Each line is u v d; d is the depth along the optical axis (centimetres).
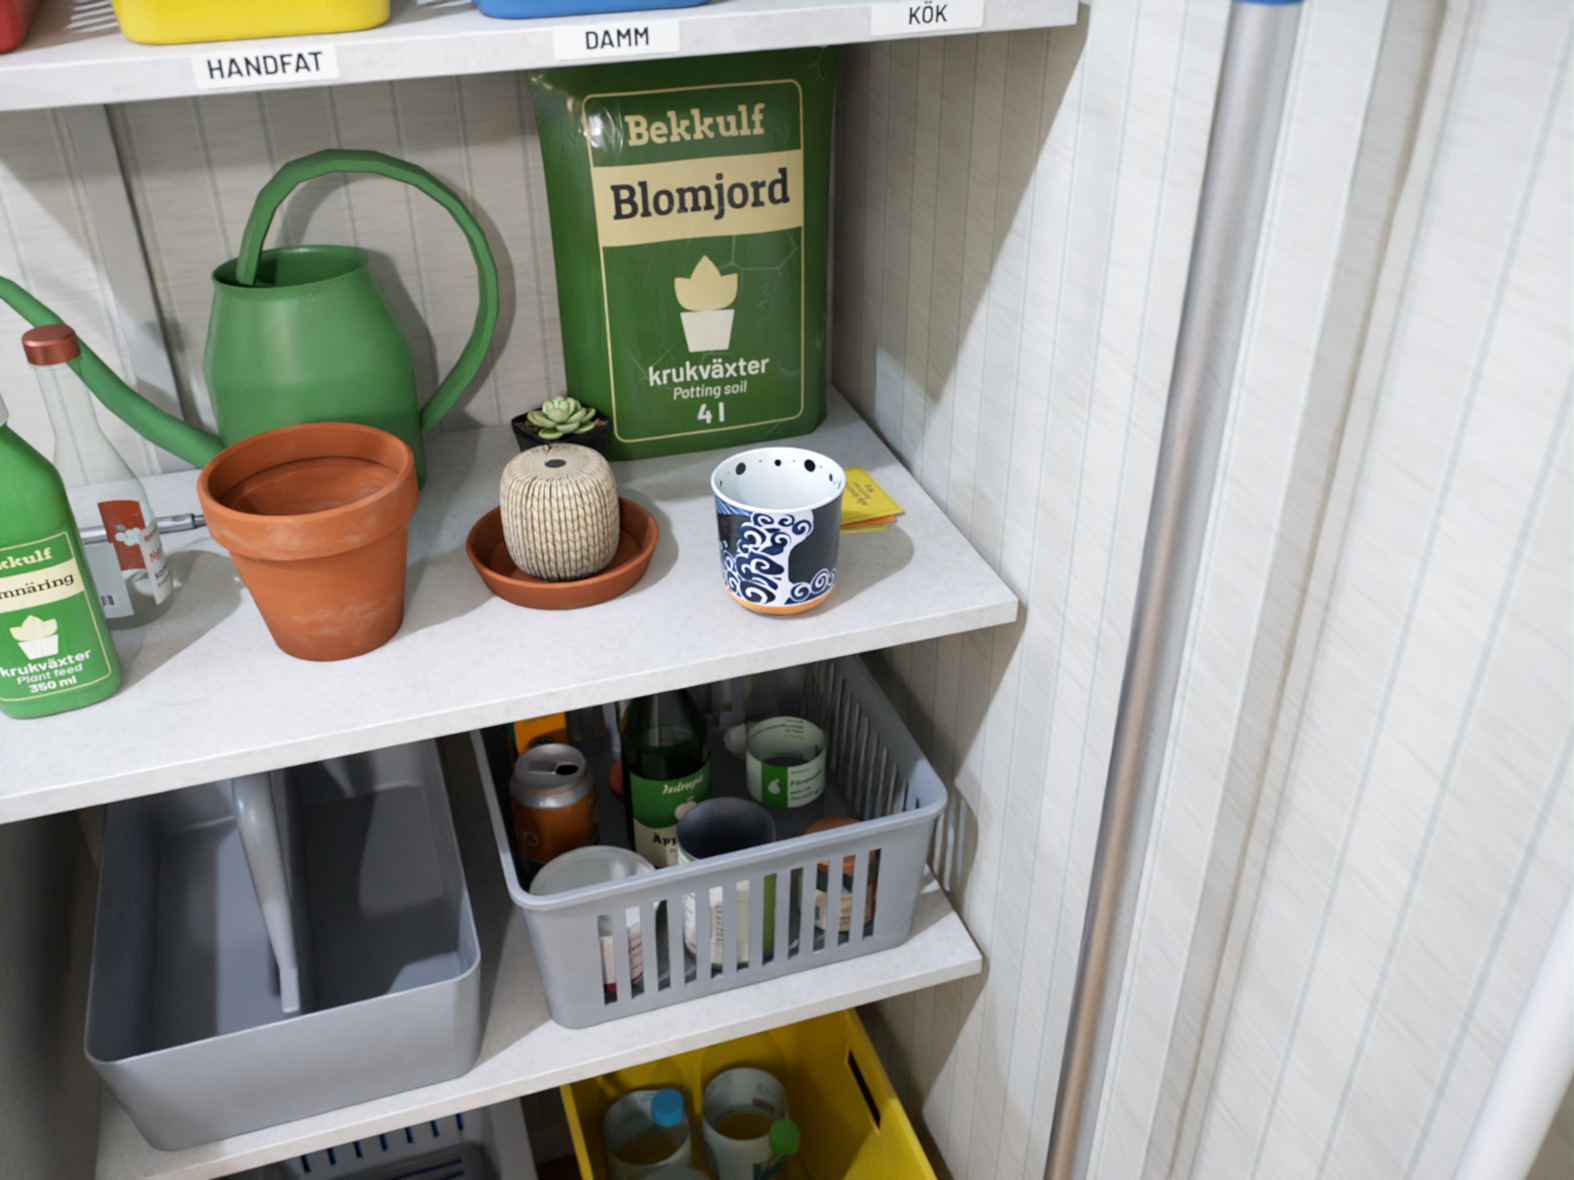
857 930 108.8
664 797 111.7
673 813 112.7
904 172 101.1
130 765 79.5
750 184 100.5
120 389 95.4
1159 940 85.2
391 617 88.5
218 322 94.8
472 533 95.7
